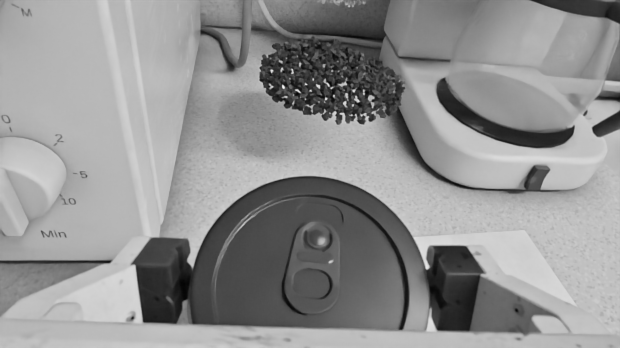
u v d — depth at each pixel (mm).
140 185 244
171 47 327
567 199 415
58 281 284
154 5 262
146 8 241
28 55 184
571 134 413
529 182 391
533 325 85
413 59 499
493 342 68
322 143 432
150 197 269
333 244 112
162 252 109
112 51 188
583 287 336
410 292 107
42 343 65
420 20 466
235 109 458
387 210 116
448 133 392
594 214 404
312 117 465
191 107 451
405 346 66
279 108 470
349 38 610
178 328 70
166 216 337
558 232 379
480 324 105
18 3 170
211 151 402
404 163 425
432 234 358
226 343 66
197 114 443
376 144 443
